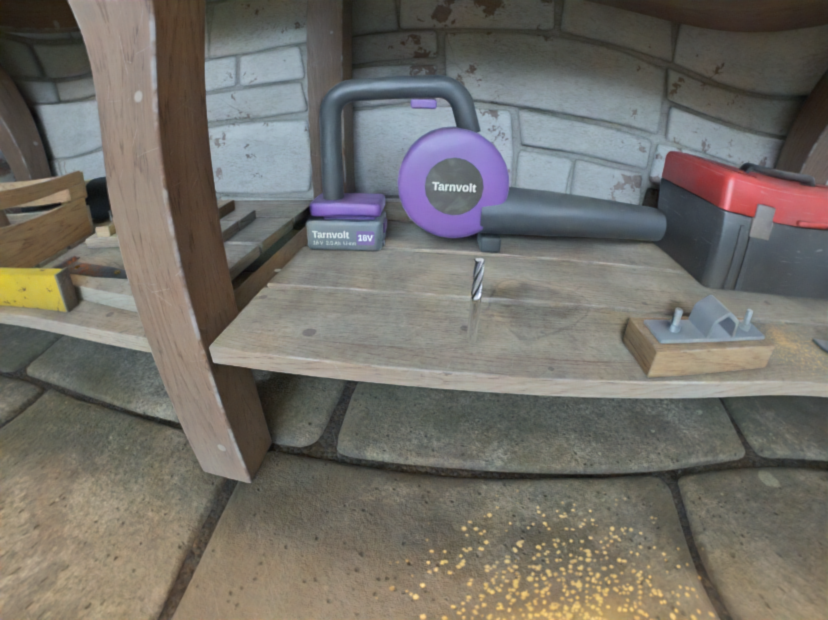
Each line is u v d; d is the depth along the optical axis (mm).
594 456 489
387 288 465
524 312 419
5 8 662
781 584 299
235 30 732
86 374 599
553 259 561
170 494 413
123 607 280
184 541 360
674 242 567
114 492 395
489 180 510
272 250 1000
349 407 584
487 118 790
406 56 745
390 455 505
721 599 296
